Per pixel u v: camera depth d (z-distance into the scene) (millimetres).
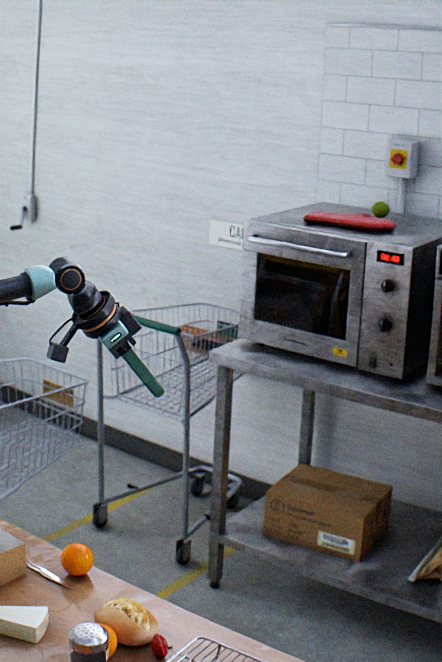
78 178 4218
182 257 3876
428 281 2781
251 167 3691
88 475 3770
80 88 4219
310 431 3434
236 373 3533
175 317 3893
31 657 1290
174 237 3901
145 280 3988
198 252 3830
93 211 4164
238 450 3700
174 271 3899
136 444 4000
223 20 3780
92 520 3376
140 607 1382
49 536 3217
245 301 2976
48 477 3713
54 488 3617
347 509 2835
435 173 3247
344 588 2666
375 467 3350
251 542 2893
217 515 2939
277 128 3627
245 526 3003
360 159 3413
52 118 4318
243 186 3710
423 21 3294
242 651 1356
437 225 3034
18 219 4445
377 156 3375
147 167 3989
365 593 2625
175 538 3289
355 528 2793
